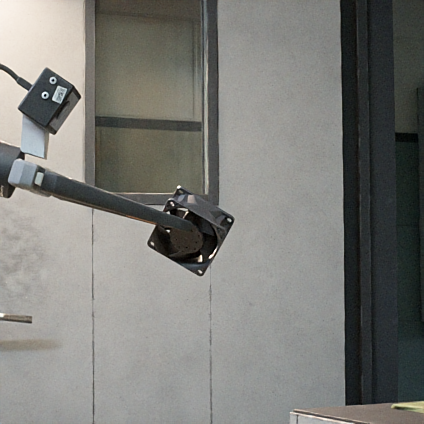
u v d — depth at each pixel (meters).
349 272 2.909
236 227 2.777
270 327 2.787
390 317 2.952
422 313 3.292
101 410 2.671
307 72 2.843
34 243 2.650
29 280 2.643
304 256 2.818
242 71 2.800
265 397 2.775
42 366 2.641
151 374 2.706
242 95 2.797
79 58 2.697
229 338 2.759
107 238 2.694
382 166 2.963
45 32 2.679
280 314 2.795
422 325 3.301
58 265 2.662
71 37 2.695
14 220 2.640
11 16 2.660
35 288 2.645
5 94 2.649
